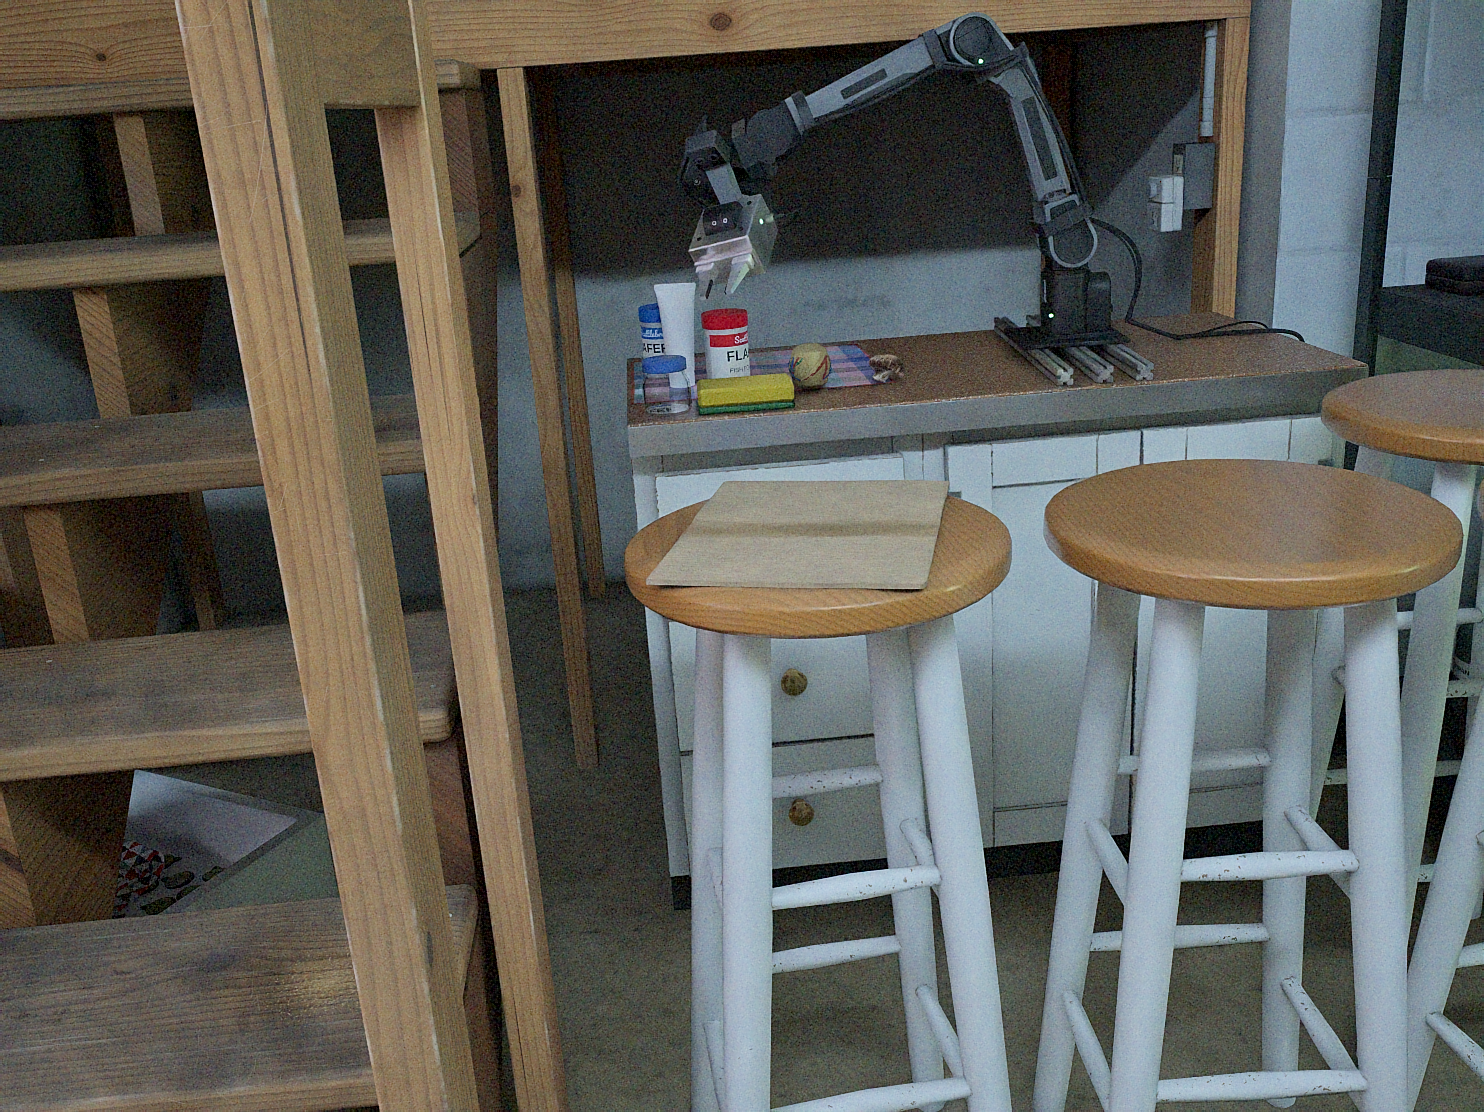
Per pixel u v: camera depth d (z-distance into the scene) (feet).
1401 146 6.564
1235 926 4.537
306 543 2.185
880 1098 3.878
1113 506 3.760
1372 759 3.554
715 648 4.001
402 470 4.566
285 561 2.192
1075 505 3.780
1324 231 6.667
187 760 3.974
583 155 9.562
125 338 5.306
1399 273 6.775
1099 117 9.030
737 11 6.433
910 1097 3.887
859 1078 5.087
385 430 4.708
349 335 2.287
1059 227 5.571
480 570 3.784
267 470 2.142
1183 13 6.589
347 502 2.173
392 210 3.460
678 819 5.822
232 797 6.482
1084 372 5.433
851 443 5.349
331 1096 3.425
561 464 7.068
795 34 6.486
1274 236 6.703
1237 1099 3.844
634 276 9.856
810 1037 5.327
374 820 2.352
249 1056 3.501
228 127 1.977
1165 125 7.937
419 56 3.363
